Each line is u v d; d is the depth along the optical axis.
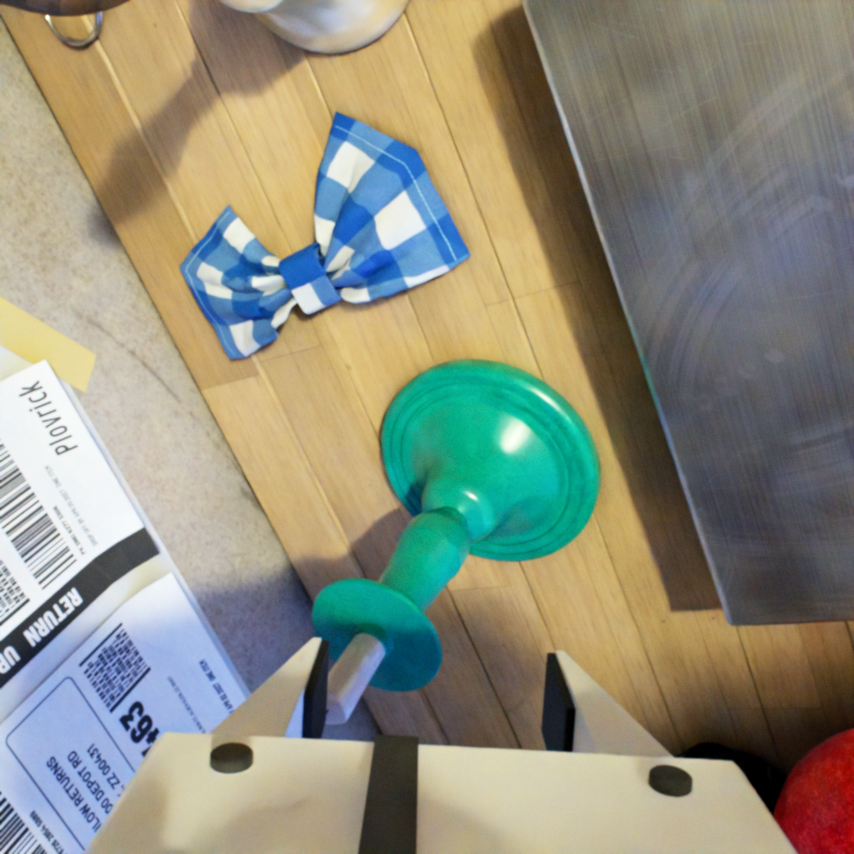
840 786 0.338
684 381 0.308
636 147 0.276
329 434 0.436
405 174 0.348
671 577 0.399
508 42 0.314
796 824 0.348
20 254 0.399
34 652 0.371
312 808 0.116
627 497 0.388
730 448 0.313
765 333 0.289
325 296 0.378
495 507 0.368
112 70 0.383
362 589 0.302
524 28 0.310
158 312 0.462
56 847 0.366
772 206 0.269
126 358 0.440
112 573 0.409
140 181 0.405
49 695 0.374
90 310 0.426
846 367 0.284
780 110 0.256
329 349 0.411
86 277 0.427
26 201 0.406
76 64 0.388
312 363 0.418
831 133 0.253
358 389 0.416
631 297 0.300
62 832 0.369
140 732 0.409
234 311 0.400
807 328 0.283
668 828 0.116
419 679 0.314
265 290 0.393
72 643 0.388
